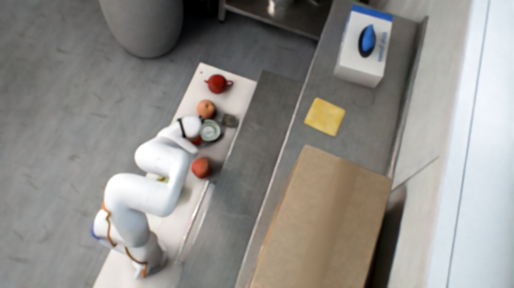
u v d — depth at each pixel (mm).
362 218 872
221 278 1462
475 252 649
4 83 2731
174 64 2918
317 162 909
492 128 737
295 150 1101
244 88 1889
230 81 1842
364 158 1113
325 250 839
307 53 3069
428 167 861
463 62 786
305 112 1146
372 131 1146
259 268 812
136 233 1125
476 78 775
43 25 2927
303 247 837
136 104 2773
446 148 716
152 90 2824
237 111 1842
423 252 660
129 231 1106
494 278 636
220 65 2954
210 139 1764
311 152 916
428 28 1236
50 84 2762
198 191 1688
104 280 1526
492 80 776
